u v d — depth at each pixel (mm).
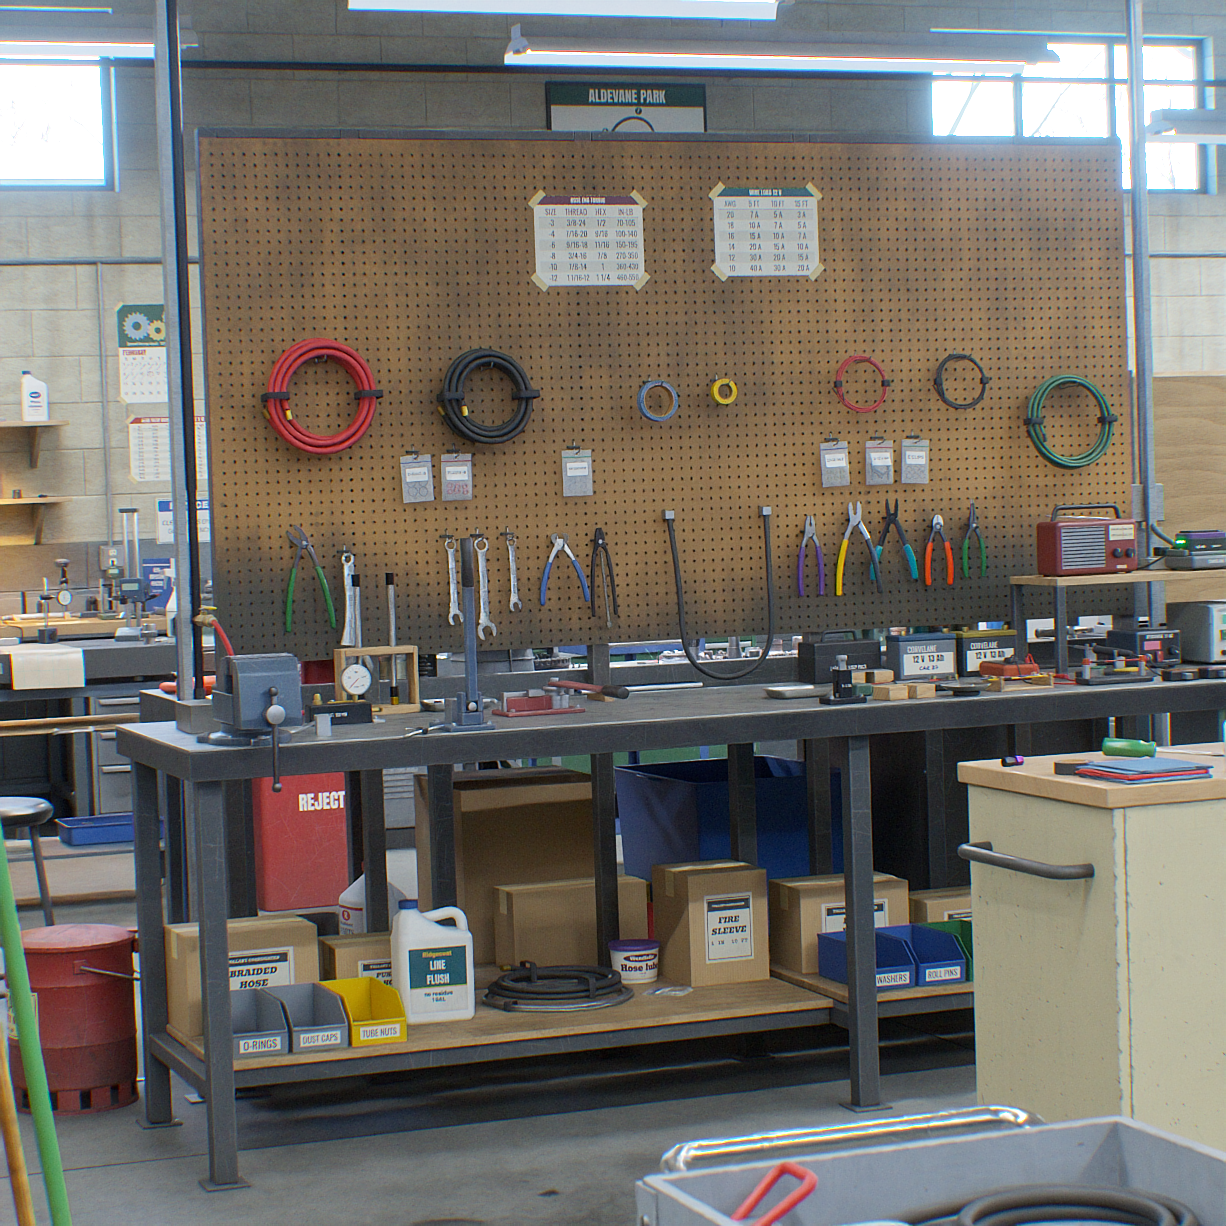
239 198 6695
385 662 6955
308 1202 5723
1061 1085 4441
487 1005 6561
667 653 7922
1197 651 7181
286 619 6749
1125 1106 4279
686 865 6871
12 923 3288
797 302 7206
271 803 9706
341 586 6807
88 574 12653
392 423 6841
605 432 7033
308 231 6755
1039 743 7607
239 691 5720
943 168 7340
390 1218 5575
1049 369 7465
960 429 7378
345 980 6390
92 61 12512
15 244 12500
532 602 6978
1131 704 6540
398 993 6218
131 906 9958
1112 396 7534
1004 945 4593
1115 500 7545
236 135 6695
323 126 12974
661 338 7079
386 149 6817
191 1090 6841
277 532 6749
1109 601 7547
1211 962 4326
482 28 13228
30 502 12314
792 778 7564
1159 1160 2265
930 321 7339
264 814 9701
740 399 7158
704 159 7106
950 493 7372
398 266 6836
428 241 6860
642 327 7060
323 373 6778
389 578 6535
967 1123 2374
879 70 12584
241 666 5732
